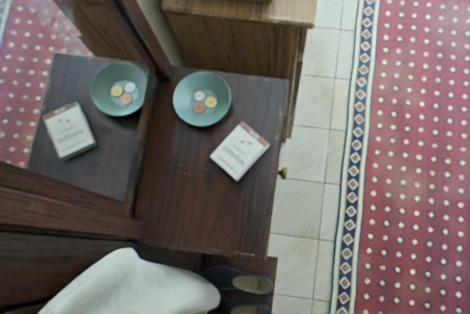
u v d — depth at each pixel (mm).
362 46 1843
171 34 998
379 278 1647
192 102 873
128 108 693
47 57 455
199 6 850
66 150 515
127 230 739
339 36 1870
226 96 854
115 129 651
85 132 557
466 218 1687
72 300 422
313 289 1652
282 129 864
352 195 1710
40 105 452
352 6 1897
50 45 458
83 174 566
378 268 1655
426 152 1746
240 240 818
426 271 1649
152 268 791
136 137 753
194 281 845
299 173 1746
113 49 612
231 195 837
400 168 1734
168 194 840
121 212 725
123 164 700
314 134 1778
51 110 473
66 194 533
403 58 1833
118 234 699
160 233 824
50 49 459
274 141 857
